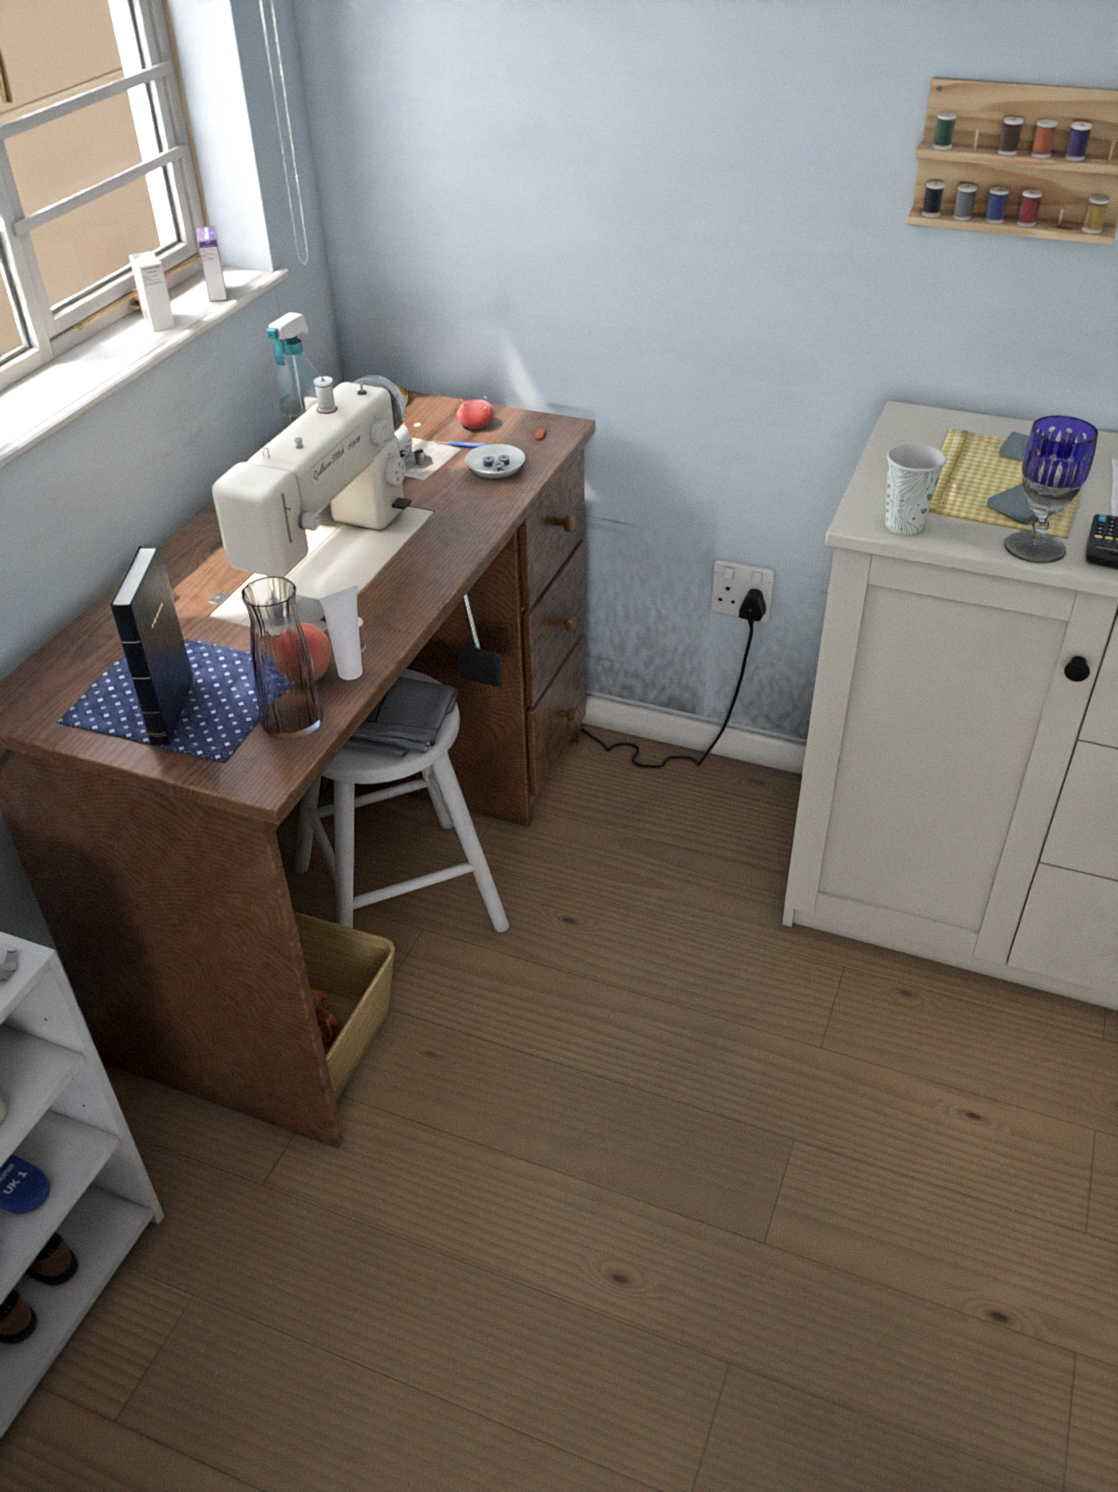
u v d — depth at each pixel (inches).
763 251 82.42
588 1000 89.40
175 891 69.49
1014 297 78.36
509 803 102.00
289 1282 74.16
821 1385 69.04
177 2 79.44
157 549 63.30
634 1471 65.96
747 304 84.94
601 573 102.94
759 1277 73.75
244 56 80.65
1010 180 74.11
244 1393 69.41
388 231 91.62
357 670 68.70
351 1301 73.21
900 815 83.23
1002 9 69.60
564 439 89.86
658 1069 84.86
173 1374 70.28
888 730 79.47
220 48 80.21
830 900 89.87
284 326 83.40
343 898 87.51
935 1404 68.16
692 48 76.67
